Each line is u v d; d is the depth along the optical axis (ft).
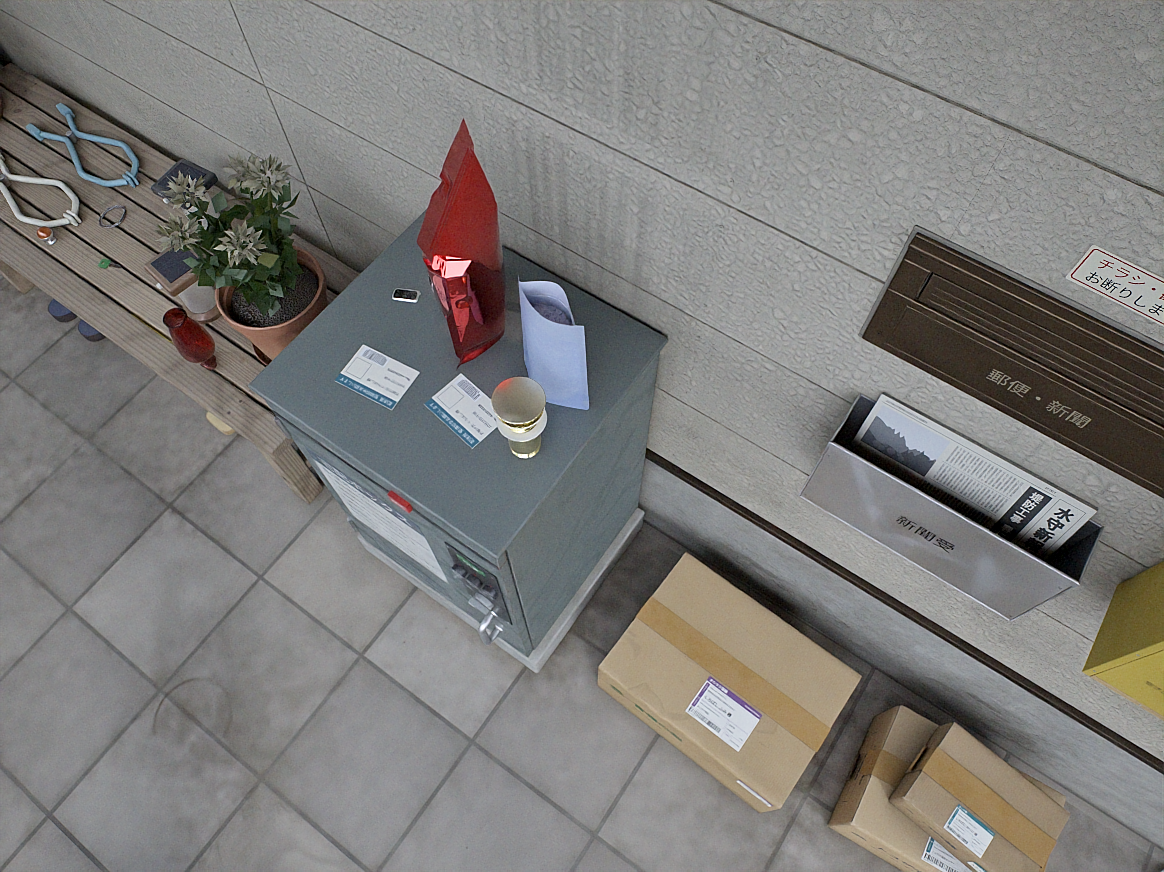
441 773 5.245
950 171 2.328
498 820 5.115
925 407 3.182
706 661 4.931
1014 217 2.316
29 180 5.726
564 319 3.333
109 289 5.337
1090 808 5.087
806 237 2.872
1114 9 1.768
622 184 3.252
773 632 5.009
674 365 4.082
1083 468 2.911
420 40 3.310
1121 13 1.766
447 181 3.113
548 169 3.466
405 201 4.454
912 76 2.177
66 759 5.302
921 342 2.887
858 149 2.460
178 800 5.184
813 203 2.732
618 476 4.680
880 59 2.195
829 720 4.768
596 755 5.284
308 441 4.047
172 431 6.413
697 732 4.748
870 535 3.631
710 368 3.903
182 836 5.087
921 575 4.201
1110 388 2.544
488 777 5.231
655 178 3.108
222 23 4.153
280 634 5.670
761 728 4.754
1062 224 2.242
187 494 6.164
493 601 4.324
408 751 5.309
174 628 5.695
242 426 4.853
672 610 5.080
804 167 2.638
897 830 4.582
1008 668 4.394
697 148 2.858
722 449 4.455
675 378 4.174
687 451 4.730
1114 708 4.048
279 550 5.951
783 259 3.028
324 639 5.650
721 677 4.887
